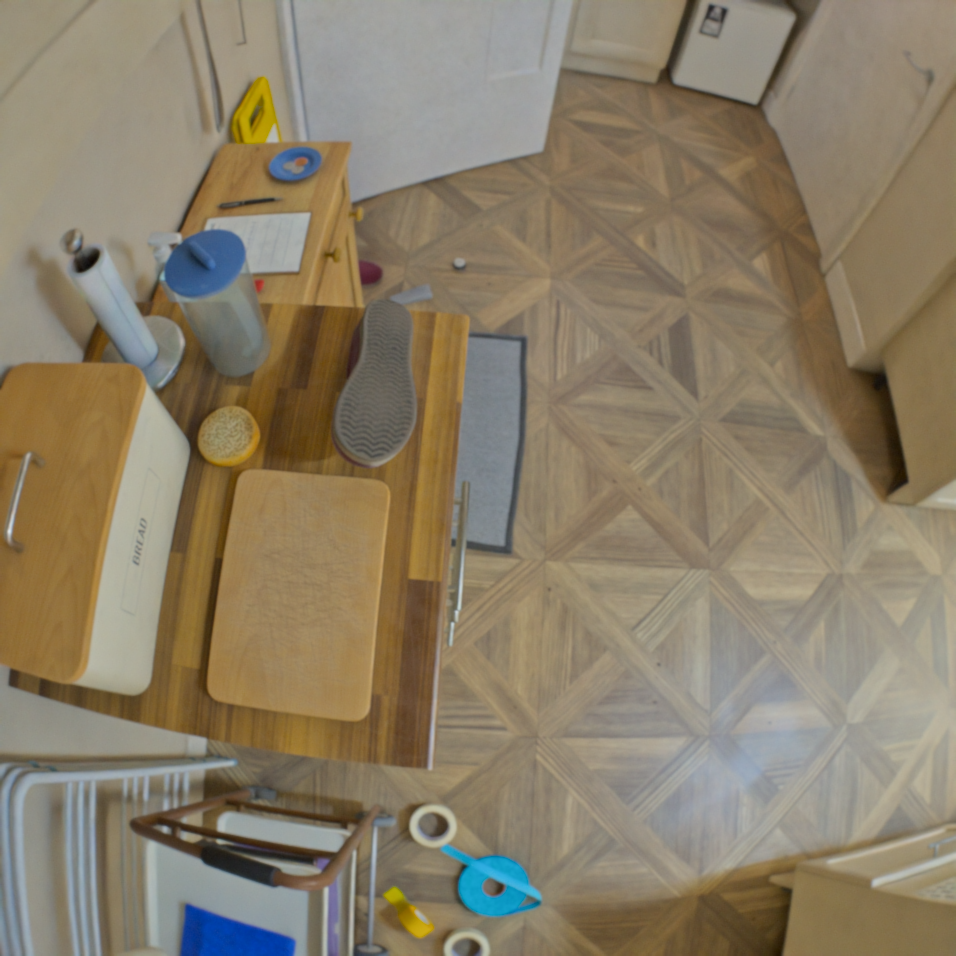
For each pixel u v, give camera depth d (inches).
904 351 71.76
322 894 31.30
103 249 26.04
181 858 31.02
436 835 57.14
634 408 76.44
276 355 35.08
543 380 76.76
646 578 68.83
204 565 30.39
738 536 71.49
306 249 43.88
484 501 70.37
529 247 84.49
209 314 35.81
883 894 37.33
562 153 92.91
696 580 69.17
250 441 32.29
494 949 52.60
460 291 80.72
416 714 28.76
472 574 67.53
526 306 80.65
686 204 91.13
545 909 54.73
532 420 74.67
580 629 66.25
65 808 30.79
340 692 28.37
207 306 36.02
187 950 28.20
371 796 58.14
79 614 21.76
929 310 65.75
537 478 72.09
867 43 67.03
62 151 12.24
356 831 40.51
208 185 46.03
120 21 12.48
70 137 12.38
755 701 64.44
